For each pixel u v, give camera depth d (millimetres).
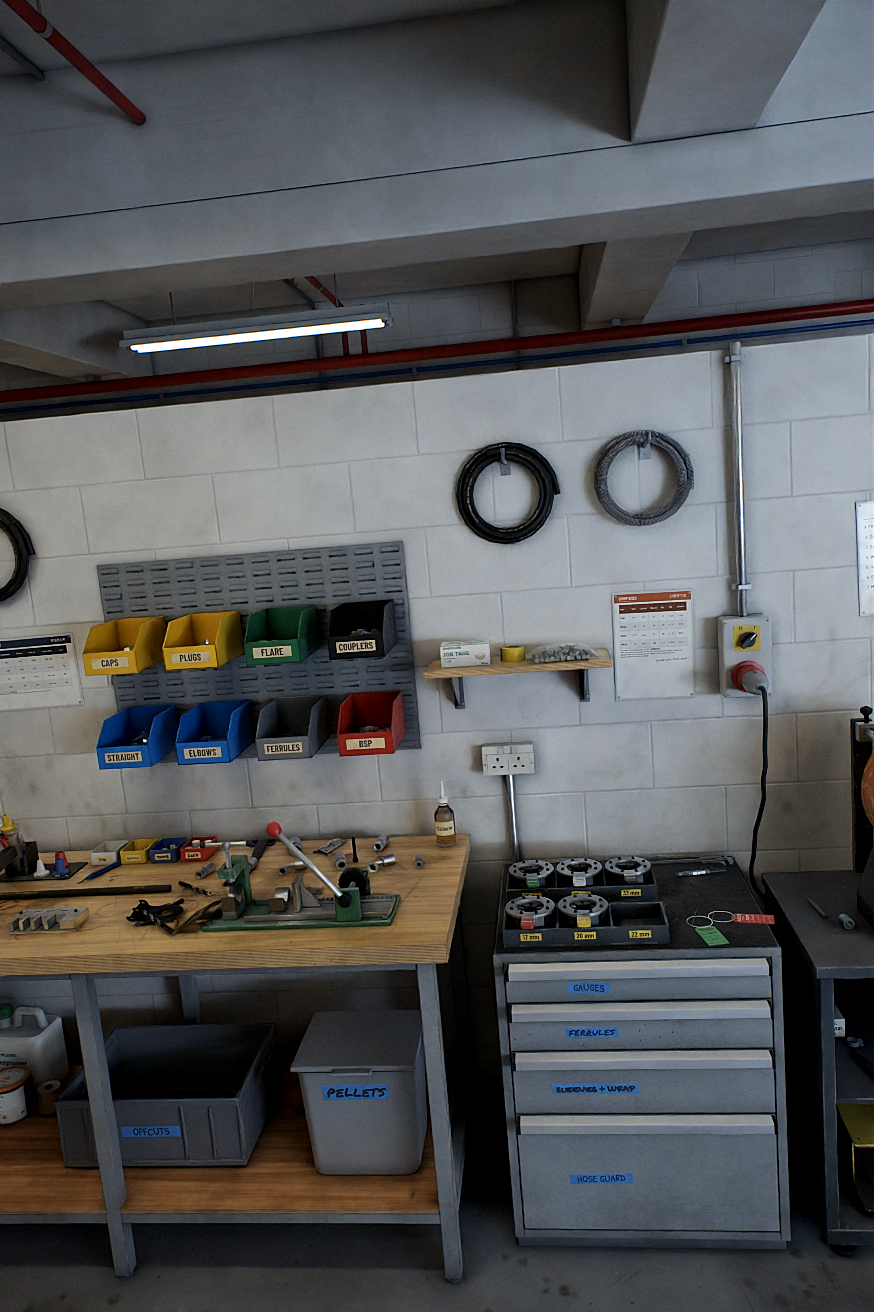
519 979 2217
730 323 4749
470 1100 2739
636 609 2653
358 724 2777
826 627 2610
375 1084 2355
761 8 1751
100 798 2931
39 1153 2619
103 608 2811
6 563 2831
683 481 2529
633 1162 2304
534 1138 2321
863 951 2204
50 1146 2644
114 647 2778
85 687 2873
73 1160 2537
